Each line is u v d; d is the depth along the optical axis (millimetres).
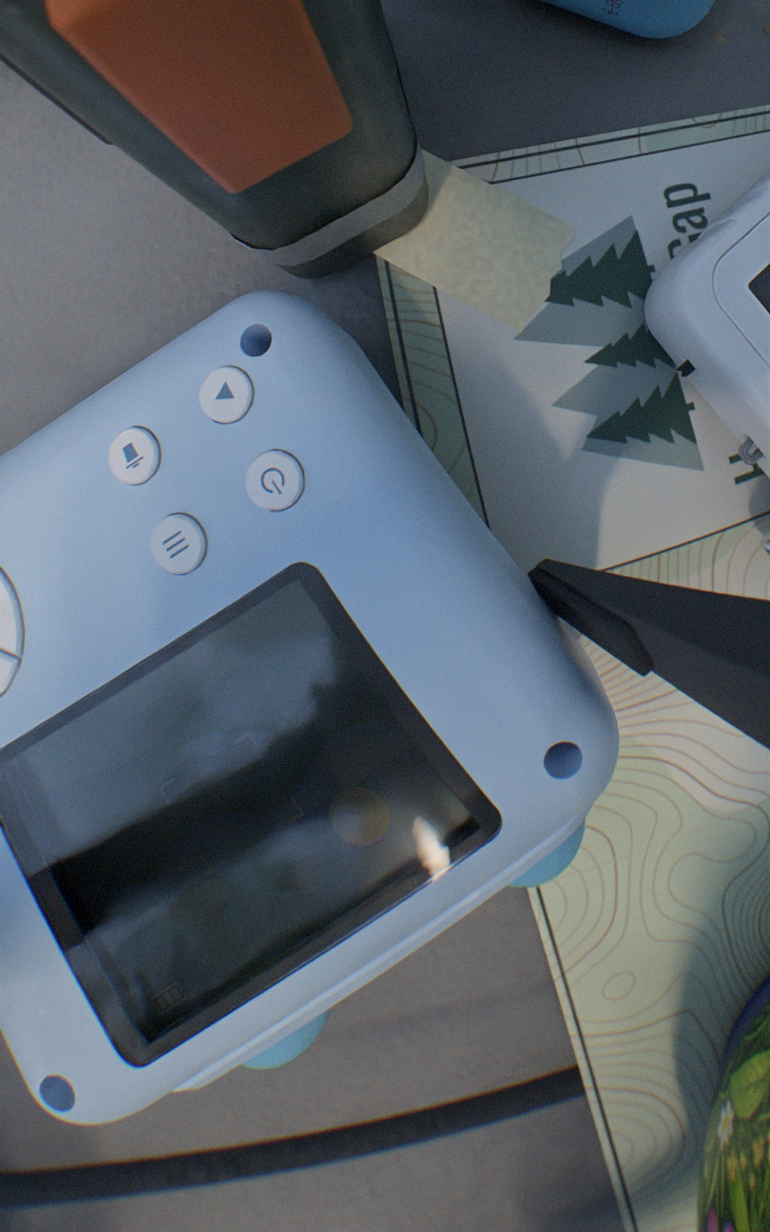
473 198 127
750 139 140
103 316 109
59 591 56
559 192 130
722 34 153
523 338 117
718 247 106
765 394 97
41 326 106
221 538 62
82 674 52
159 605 58
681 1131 58
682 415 115
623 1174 54
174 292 113
